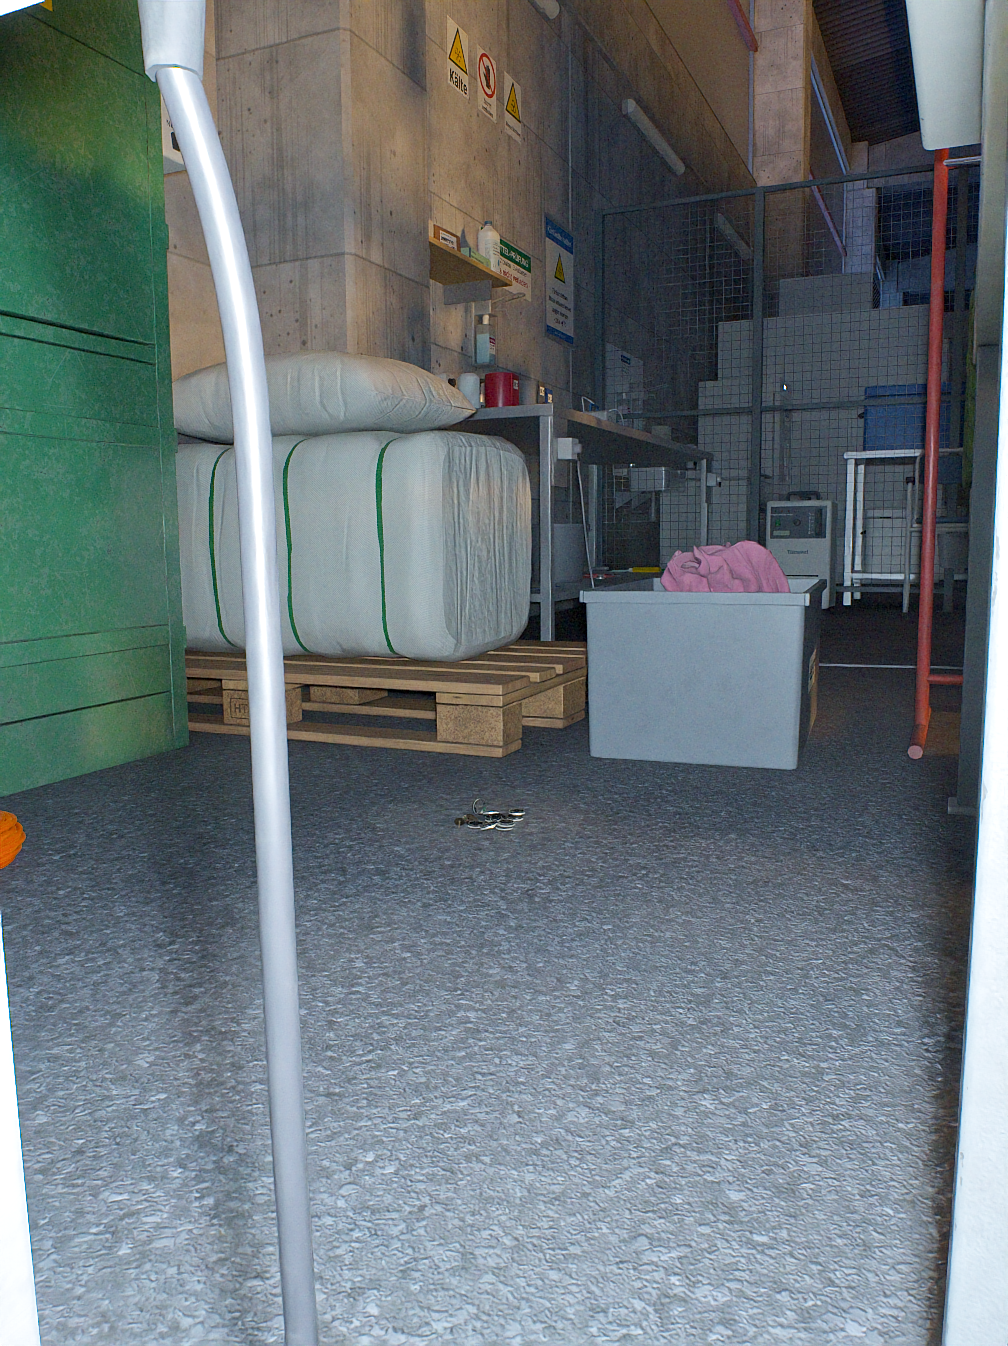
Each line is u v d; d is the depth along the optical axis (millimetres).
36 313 1719
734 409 5878
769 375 8867
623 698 1935
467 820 1519
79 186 1788
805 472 8843
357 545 2184
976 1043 287
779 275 10636
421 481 2111
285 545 2279
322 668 2223
